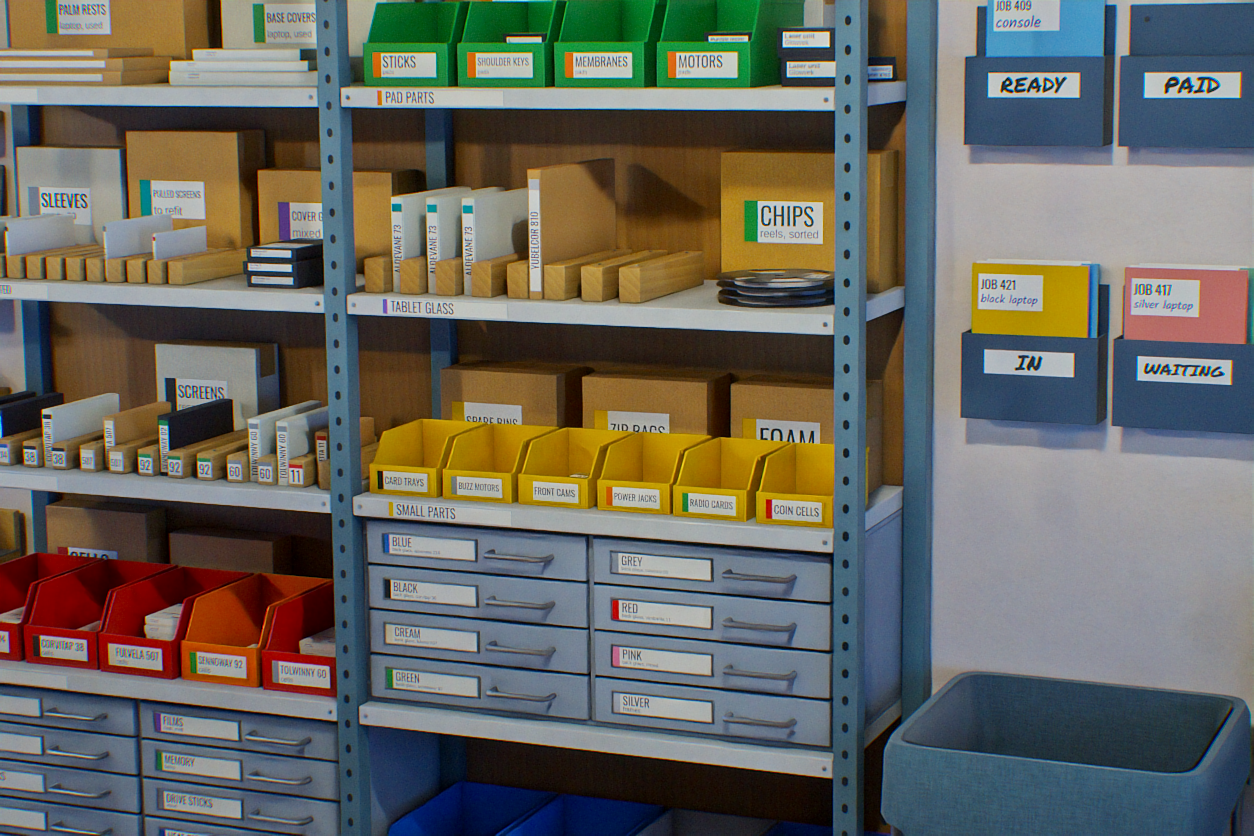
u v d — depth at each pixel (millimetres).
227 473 3819
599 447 3567
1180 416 3468
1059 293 3521
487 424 3808
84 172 4059
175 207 4001
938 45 3589
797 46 3355
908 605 3686
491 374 3792
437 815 3942
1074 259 3559
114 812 3939
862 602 3384
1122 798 3185
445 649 3652
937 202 3626
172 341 4098
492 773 4040
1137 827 3182
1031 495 3640
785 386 3613
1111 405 3572
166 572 4065
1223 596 3553
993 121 3506
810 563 3405
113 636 3894
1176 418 3470
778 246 3591
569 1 3474
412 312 3563
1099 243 3542
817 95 3276
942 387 3667
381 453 3696
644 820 3815
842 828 3425
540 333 3881
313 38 3848
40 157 4087
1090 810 3204
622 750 3542
